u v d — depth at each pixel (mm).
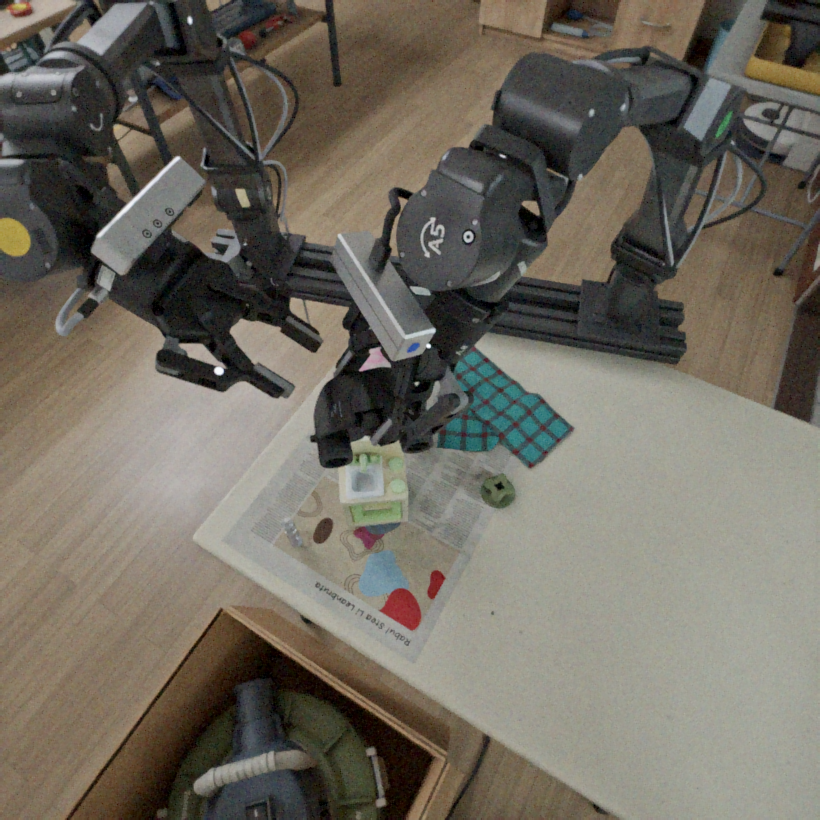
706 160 548
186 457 1469
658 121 410
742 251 1925
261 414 1545
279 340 1698
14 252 341
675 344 831
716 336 1704
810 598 659
